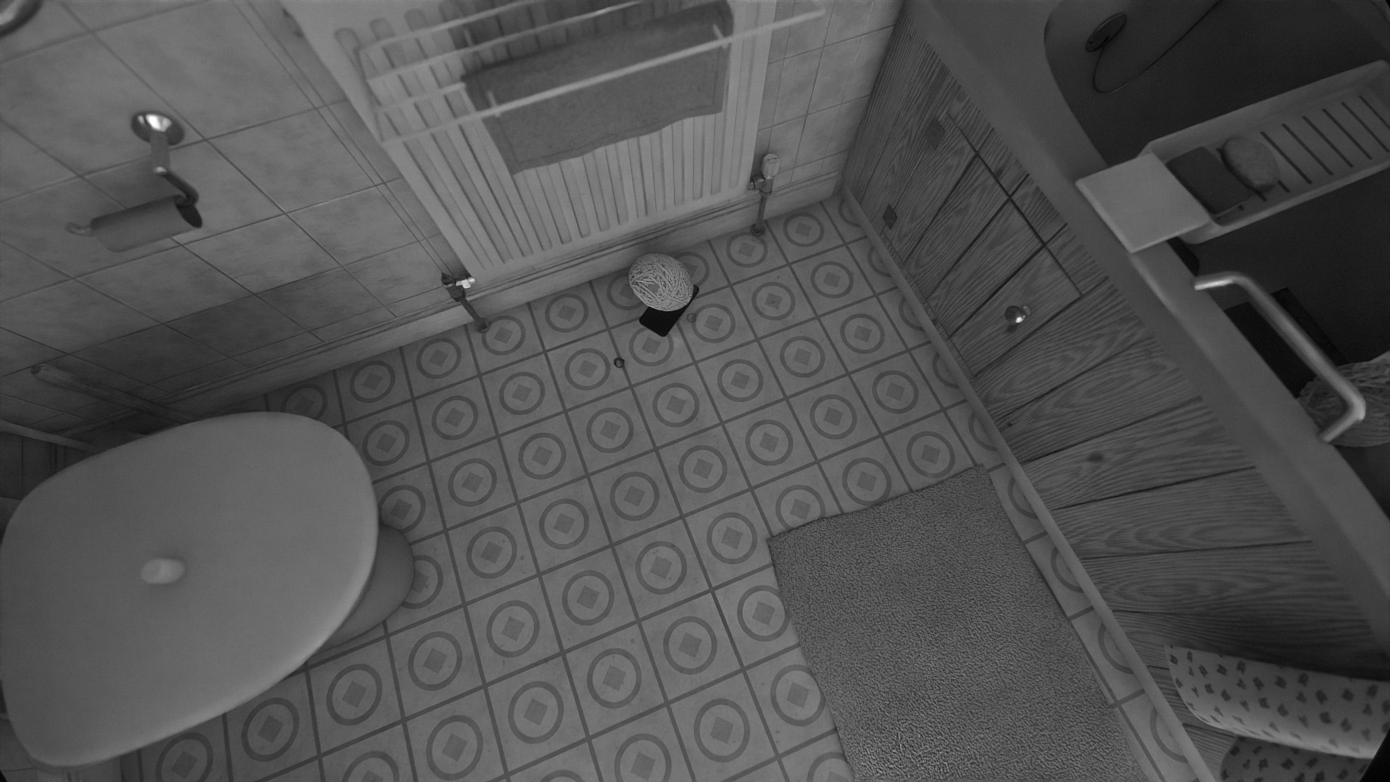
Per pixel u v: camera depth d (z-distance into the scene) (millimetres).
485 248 1062
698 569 1113
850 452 1193
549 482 1176
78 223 762
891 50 1024
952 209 1022
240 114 716
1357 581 604
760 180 1203
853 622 1071
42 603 674
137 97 656
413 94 747
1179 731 984
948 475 1173
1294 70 973
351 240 967
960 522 1134
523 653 1062
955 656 1049
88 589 680
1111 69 1082
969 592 1088
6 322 854
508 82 608
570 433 1213
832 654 1052
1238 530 730
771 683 1041
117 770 995
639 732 1015
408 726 1022
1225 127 817
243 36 643
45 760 624
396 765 1001
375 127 585
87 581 683
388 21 652
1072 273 828
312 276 1007
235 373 1164
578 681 1045
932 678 1036
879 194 1226
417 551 1129
